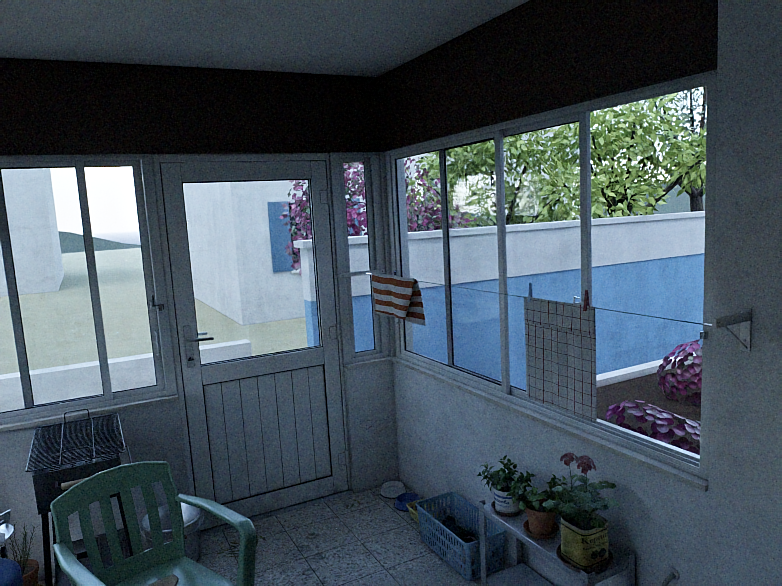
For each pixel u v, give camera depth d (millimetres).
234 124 3070
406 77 3121
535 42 2252
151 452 3043
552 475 2450
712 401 1767
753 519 1690
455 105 2760
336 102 3313
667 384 4789
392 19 2395
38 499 2171
